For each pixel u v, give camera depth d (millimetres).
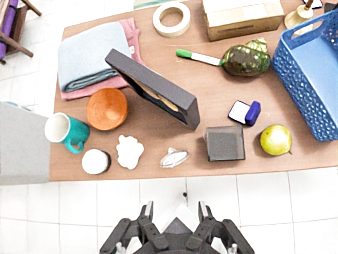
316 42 519
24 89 1610
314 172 1104
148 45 616
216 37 562
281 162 482
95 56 559
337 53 502
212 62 553
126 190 1280
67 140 504
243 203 1143
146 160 543
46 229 1322
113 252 168
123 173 547
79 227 1284
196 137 532
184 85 568
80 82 586
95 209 1290
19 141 933
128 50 582
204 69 567
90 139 586
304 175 1112
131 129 569
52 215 1335
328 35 504
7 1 1369
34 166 988
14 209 1400
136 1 1571
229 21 508
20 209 1391
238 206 1144
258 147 499
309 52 517
